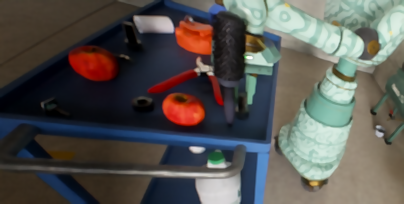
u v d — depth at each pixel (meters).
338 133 1.038
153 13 0.528
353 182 1.503
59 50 0.991
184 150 0.818
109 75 0.321
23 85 0.241
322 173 1.124
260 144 0.399
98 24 1.259
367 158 1.770
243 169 0.907
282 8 0.348
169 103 0.317
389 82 2.112
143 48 0.427
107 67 0.313
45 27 1.029
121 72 0.358
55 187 0.309
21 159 0.197
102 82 0.325
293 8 0.366
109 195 0.734
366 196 1.471
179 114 0.326
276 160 1.298
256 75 0.409
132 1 1.570
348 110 0.996
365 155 1.785
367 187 1.537
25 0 1.065
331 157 1.157
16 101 0.234
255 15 0.325
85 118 0.275
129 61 0.384
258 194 0.540
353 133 1.919
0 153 0.189
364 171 1.641
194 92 0.421
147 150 0.926
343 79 0.898
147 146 0.938
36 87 0.259
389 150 2.019
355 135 1.913
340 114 0.978
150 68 0.401
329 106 0.931
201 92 0.432
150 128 0.321
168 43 0.480
